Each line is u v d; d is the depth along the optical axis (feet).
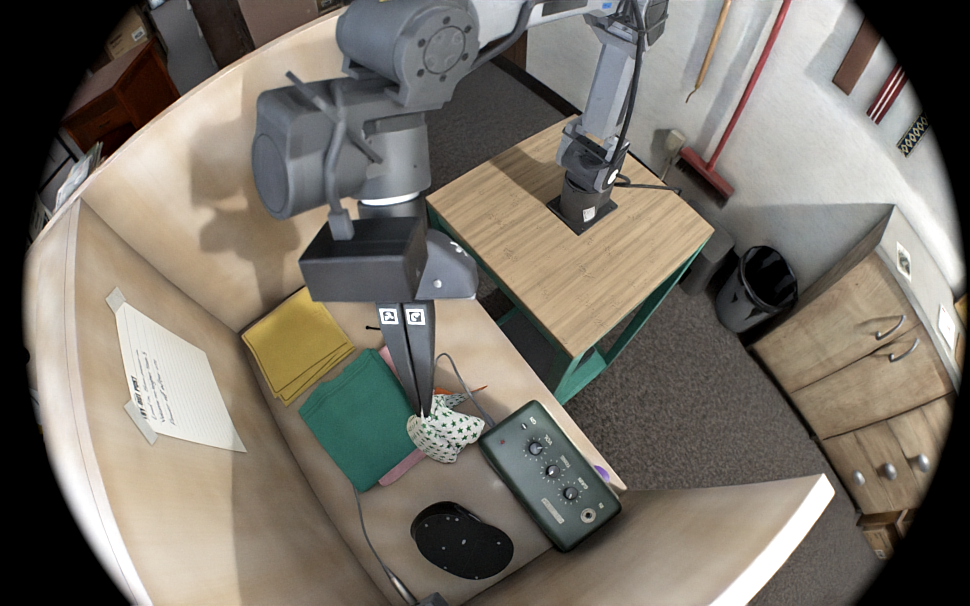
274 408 1.922
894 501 3.083
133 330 0.998
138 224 1.175
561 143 1.889
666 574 0.688
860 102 2.454
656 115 5.194
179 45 9.922
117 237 1.106
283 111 0.589
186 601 0.535
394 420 1.827
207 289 1.705
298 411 1.890
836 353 3.529
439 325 2.106
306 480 1.776
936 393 2.230
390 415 1.841
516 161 2.476
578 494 1.321
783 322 4.193
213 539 0.814
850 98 2.539
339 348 2.031
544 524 1.285
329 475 1.794
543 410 1.450
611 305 2.085
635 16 1.027
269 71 1.144
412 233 0.775
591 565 1.079
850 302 3.089
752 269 5.008
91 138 4.747
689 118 4.719
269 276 1.959
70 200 0.858
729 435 4.677
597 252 2.210
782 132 3.594
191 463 0.959
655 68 4.632
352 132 0.677
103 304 0.866
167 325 1.281
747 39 3.198
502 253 2.210
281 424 1.890
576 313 2.069
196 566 0.664
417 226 0.799
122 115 4.631
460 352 2.049
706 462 4.555
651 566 0.782
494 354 2.043
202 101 1.043
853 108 2.574
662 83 4.712
